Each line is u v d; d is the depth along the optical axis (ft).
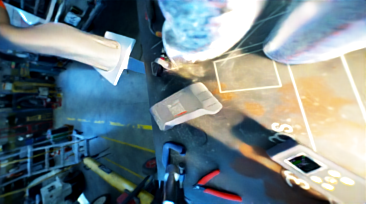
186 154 0.952
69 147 12.774
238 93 0.736
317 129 0.538
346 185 0.440
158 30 1.180
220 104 0.721
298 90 0.578
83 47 1.202
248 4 0.254
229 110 0.765
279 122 0.617
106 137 7.521
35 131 16.710
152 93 1.212
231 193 0.747
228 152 0.763
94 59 1.363
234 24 0.324
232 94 0.756
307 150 0.501
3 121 15.120
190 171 0.926
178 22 0.349
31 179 15.388
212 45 0.448
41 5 4.965
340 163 0.498
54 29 1.015
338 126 0.503
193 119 0.921
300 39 0.405
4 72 15.946
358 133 0.473
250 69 0.701
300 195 0.566
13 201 14.637
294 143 0.537
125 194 3.442
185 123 0.964
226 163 0.769
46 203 7.570
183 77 0.986
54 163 17.683
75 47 1.155
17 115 16.217
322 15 0.297
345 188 0.442
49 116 19.096
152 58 1.224
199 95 0.763
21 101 12.929
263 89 0.661
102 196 6.944
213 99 0.726
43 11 5.266
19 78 14.930
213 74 0.834
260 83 0.670
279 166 0.613
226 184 0.766
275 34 0.501
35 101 15.104
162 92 1.127
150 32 1.253
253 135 0.684
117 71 1.557
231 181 0.748
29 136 16.486
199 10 0.267
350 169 0.483
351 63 0.487
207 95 0.739
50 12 5.243
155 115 1.015
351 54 0.488
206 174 0.848
